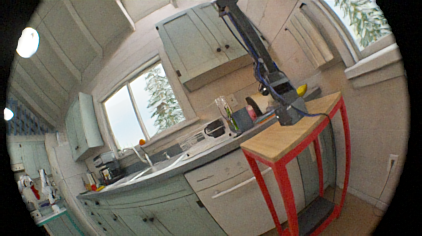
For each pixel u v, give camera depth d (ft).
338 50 1.103
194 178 2.273
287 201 0.902
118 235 2.369
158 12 4.667
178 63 3.367
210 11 3.422
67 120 3.696
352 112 1.275
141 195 2.393
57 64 2.848
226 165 2.251
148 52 4.558
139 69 4.687
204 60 3.357
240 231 2.175
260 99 3.345
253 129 2.201
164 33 3.442
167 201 2.331
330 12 0.788
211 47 3.336
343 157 1.731
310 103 1.660
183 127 4.245
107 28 4.036
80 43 3.458
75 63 4.066
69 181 2.600
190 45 3.398
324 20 0.963
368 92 0.653
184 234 2.297
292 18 1.597
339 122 1.804
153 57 4.529
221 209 2.235
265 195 1.777
